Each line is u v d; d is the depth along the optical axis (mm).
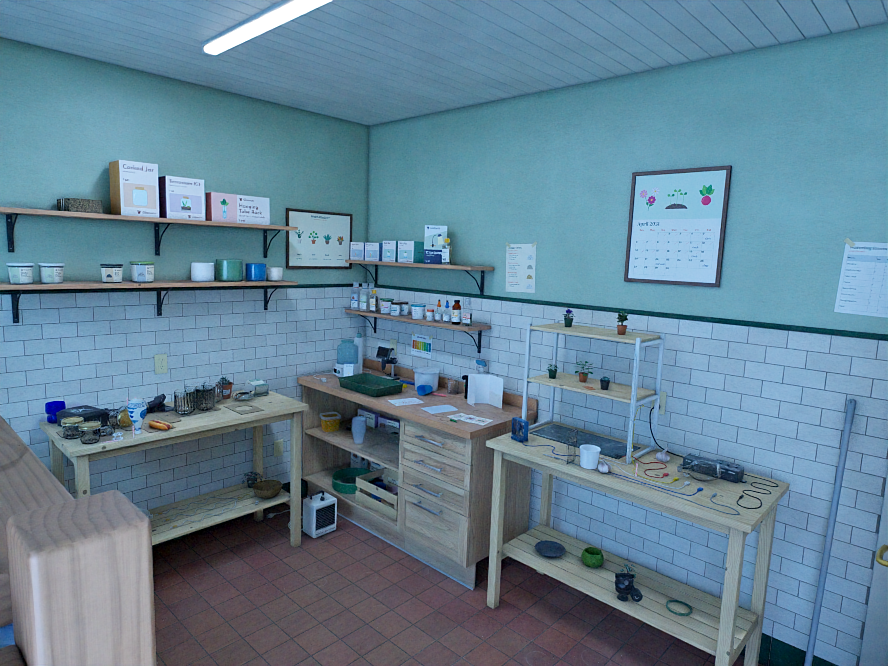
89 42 2603
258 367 3706
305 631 2666
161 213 3033
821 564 2223
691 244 2624
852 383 2241
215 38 2459
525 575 3197
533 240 3225
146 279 2949
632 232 2814
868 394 2208
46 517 182
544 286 3197
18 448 296
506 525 3200
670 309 2718
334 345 4130
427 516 3157
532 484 3352
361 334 4059
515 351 3366
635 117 2766
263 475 3829
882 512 2195
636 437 2881
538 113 3141
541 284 3210
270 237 3662
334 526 3612
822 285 2288
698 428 2665
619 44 2392
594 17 2135
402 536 3406
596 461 2463
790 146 2329
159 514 3123
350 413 4284
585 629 2751
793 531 2423
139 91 3011
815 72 2252
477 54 2573
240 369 3616
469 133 3489
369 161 4156
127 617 182
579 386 2756
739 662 2562
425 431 3117
